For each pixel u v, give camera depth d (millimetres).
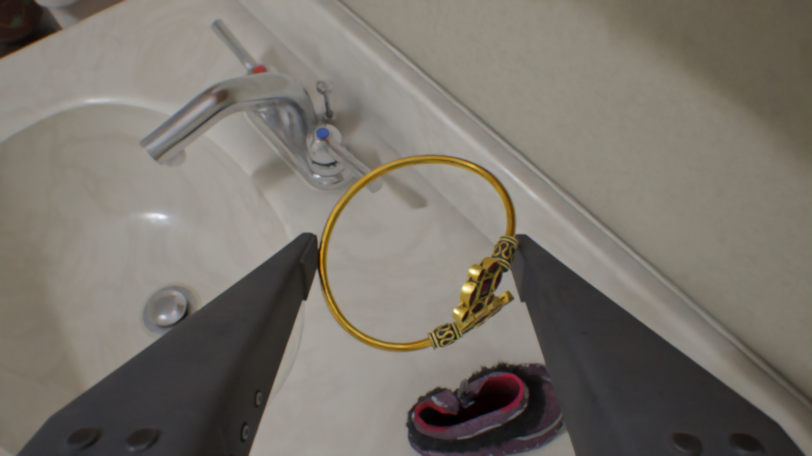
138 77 597
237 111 457
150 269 643
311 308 475
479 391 358
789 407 350
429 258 498
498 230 501
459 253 501
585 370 100
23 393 504
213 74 601
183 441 81
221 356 101
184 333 109
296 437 421
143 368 97
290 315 136
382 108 542
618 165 362
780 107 254
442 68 458
